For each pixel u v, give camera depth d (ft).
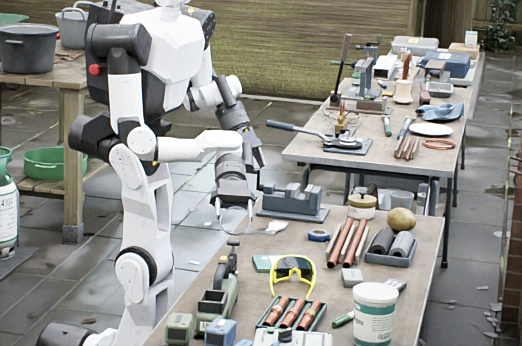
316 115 15.227
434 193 13.385
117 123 10.386
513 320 15.949
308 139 13.943
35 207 19.893
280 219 11.516
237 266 10.166
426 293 9.773
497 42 38.272
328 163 13.173
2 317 15.307
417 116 15.480
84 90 18.047
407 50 21.736
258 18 29.183
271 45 29.286
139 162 11.192
